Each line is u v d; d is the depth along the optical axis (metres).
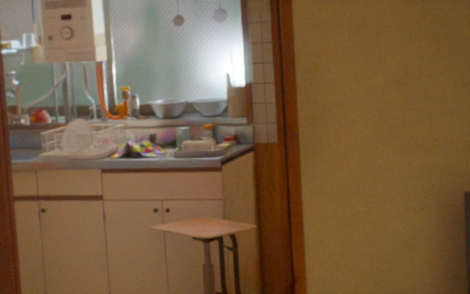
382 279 3.960
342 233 3.980
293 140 3.981
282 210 5.973
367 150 3.917
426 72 3.826
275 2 5.921
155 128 6.068
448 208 3.863
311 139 3.969
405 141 3.876
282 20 3.938
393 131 3.883
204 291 5.150
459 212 3.854
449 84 3.809
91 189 5.645
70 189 5.678
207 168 5.455
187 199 5.528
